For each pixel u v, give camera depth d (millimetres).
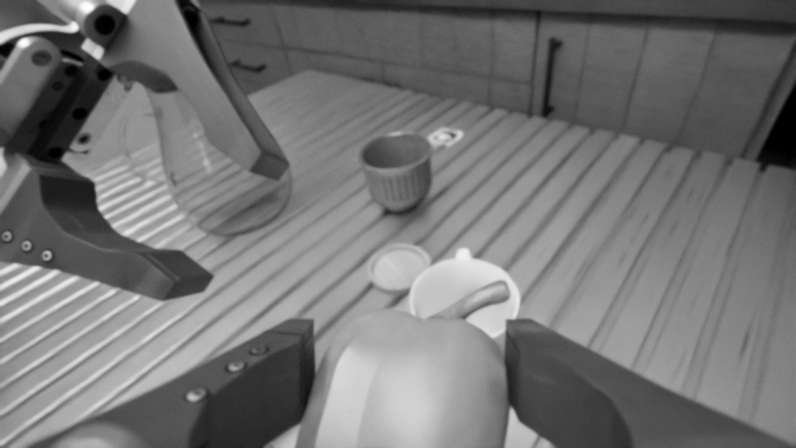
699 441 75
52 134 169
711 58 631
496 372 124
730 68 624
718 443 74
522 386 120
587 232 470
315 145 718
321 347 393
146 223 598
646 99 722
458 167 608
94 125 192
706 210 492
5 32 152
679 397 90
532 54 804
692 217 468
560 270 431
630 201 505
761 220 452
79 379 399
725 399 313
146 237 569
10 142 173
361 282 453
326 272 471
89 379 398
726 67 626
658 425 80
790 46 569
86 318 461
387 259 467
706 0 579
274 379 113
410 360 123
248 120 174
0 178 166
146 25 156
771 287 398
